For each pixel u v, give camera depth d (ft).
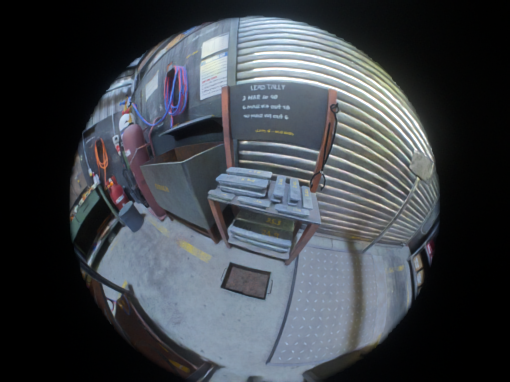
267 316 1.542
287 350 0.721
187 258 2.537
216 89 1.536
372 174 1.448
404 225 1.269
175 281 1.941
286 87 0.907
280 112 1.219
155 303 1.228
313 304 1.533
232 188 1.643
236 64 0.922
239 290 2.029
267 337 1.116
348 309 1.112
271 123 1.380
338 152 1.609
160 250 2.546
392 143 0.711
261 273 2.322
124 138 1.169
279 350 0.752
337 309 1.242
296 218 1.375
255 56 0.719
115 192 2.417
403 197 1.029
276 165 2.346
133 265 1.778
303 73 0.817
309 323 1.183
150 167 1.664
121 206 2.943
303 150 1.902
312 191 1.821
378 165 1.255
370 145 1.127
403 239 1.469
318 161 1.454
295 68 0.788
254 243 2.355
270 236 2.183
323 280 1.945
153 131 2.722
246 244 2.546
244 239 2.396
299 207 1.531
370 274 1.579
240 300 1.847
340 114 1.109
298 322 1.262
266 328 1.305
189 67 0.928
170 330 0.797
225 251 2.833
